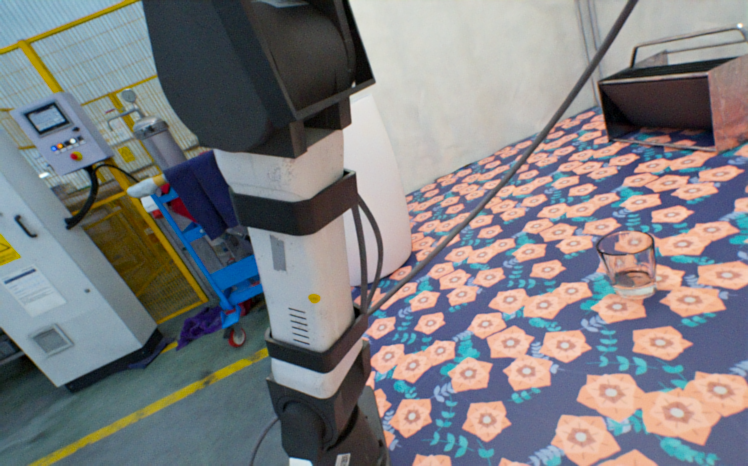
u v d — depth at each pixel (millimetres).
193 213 2151
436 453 391
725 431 317
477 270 647
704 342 387
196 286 3151
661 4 917
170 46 186
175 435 1985
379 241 337
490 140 1174
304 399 318
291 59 191
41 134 2569
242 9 162
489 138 1171
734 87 639
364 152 653
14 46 2550
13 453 2512
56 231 2642
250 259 2481
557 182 825
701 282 451
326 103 199
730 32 817
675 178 661
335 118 241
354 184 261
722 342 381
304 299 272
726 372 355
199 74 187
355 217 275
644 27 979
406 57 1076
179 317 3446
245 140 196
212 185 2115
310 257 251
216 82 186
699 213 558
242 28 166
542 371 425
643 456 322
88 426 2423
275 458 1579
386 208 698
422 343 540
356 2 1022
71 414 2654
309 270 257
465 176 1103
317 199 232
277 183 219
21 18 5463
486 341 495
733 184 587
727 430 317
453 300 600
